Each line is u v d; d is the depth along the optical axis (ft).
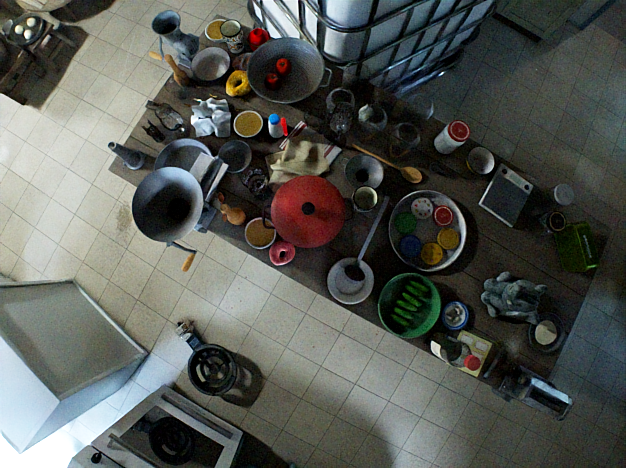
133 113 6.605
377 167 3.624
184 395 6.016
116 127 6.574
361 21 3.438
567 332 3.580
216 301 6.208
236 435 5.567
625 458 5.837
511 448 5.892
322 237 3.135
